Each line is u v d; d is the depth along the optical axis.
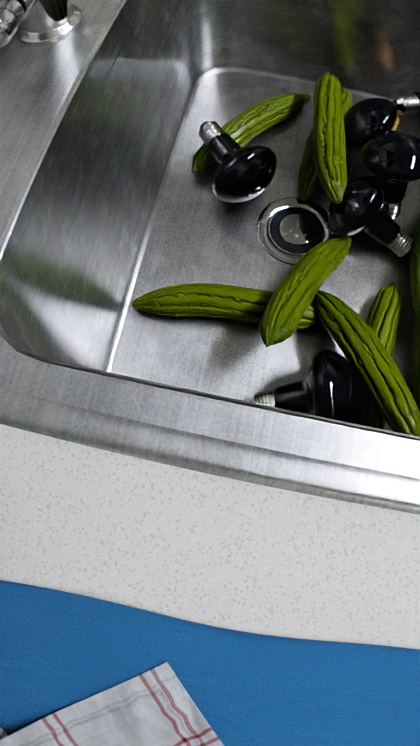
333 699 0.218
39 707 0.216
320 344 0.529
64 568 0.237
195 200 0.576
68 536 0.241
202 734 0.213
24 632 0.226
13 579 0.235
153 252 0.558
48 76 0.318
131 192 0.488
